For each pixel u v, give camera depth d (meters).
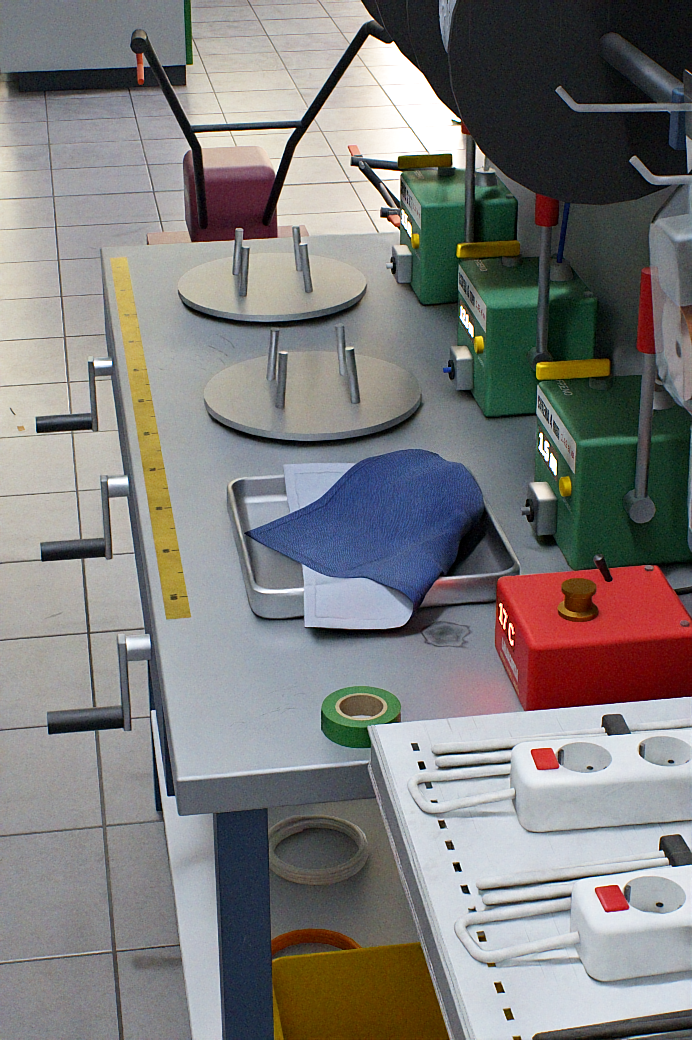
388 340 2.314
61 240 5.503
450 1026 1.223
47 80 7.044
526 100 1.562
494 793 1.361
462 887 2.511
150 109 6.818
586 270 2.214
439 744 1.424
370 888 2.510
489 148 1.574
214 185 4.405
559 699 1.547
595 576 1.623
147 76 7.094
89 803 3.004
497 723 1.475
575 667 1.536
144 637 1.821
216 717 1.561
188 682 1.610
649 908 1.245
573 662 1.534
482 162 6.193
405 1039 2.106
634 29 1.551
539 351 2.051
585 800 1.338
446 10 1.663
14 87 7.115
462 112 1.558
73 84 7.065
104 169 6.146
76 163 6.209
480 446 2.036
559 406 1.796
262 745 1.524
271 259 2.536
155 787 2.963
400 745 1.449
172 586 1.760
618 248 2.082
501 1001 1.191
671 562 1.791
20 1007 2.580
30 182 6.022
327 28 7.986
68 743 3.157
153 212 5.736
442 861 1.319
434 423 2.091
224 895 1.547
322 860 2.565
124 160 6.237
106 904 2.777
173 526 1.870
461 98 1.553
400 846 1.373
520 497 1.924
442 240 2.386
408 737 1.458
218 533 1.857
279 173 4.239
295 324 2.365
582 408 1.791
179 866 2.555
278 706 1.575
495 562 1.786
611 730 1.434
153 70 3.818
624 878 1.231
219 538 1.847
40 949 2.687
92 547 2.164
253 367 2.196
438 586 1.711
